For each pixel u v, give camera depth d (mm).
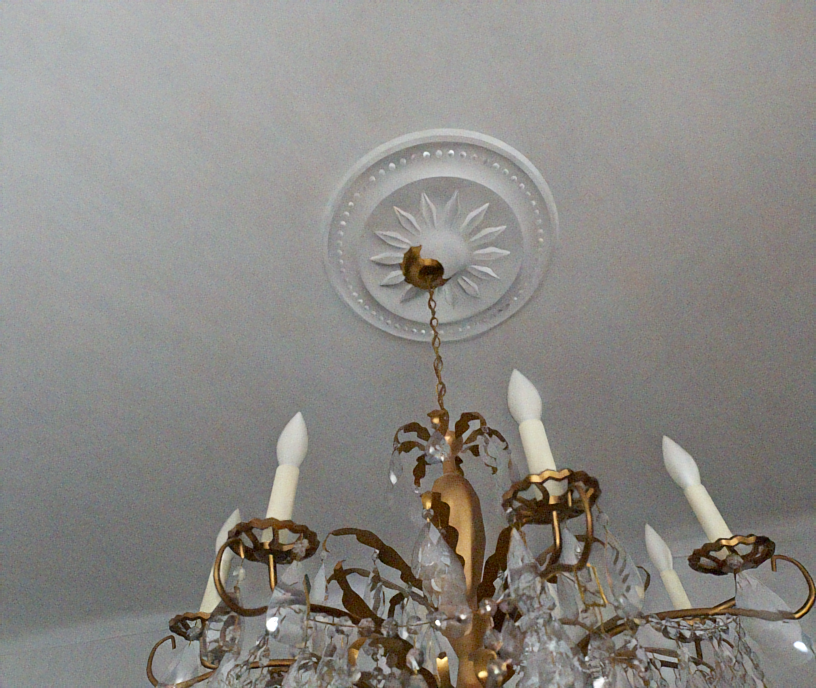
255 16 901
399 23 918
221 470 1949
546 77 993
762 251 1316
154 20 901
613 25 935
